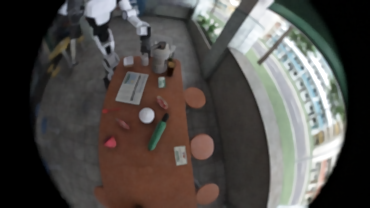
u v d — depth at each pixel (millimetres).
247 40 1084
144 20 2737
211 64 1682
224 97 1480
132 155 463
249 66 1163
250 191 676
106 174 330
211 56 1672
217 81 1671
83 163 595
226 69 1418
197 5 2284
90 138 837
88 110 979
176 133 617
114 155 417
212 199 648
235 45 1196
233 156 1156
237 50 1286
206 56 1862
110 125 489
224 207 855
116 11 2208
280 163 588
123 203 262
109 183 305
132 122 554
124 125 457
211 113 1670
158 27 2621
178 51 2197
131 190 343
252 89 896
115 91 597
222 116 1511
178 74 851
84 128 844
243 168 928
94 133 900
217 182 1128
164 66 763
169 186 437
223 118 1483
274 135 721
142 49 676
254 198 562
